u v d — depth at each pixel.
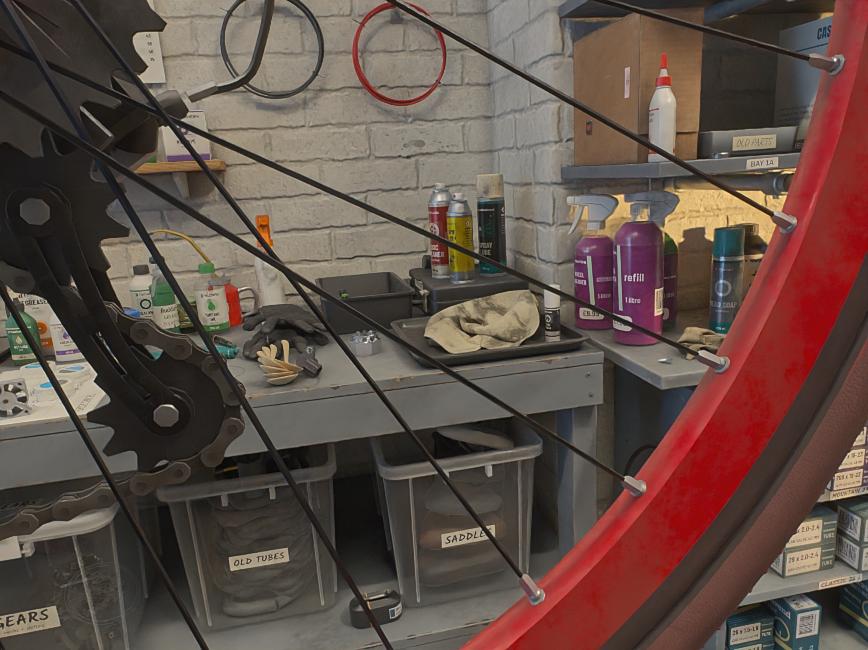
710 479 0.233
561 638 0.231
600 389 1.025
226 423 0.228
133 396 0.215
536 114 1.237
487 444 1.131
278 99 1.399
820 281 0.226
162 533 1.419
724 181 1.073
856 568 1.098
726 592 0.239
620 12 1.119
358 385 0.936
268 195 1.439
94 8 0.182
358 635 1.068
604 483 1.377
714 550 0.238
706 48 1.209
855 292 0.229
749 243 1.232
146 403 0.217
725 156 0.913
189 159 1.321
